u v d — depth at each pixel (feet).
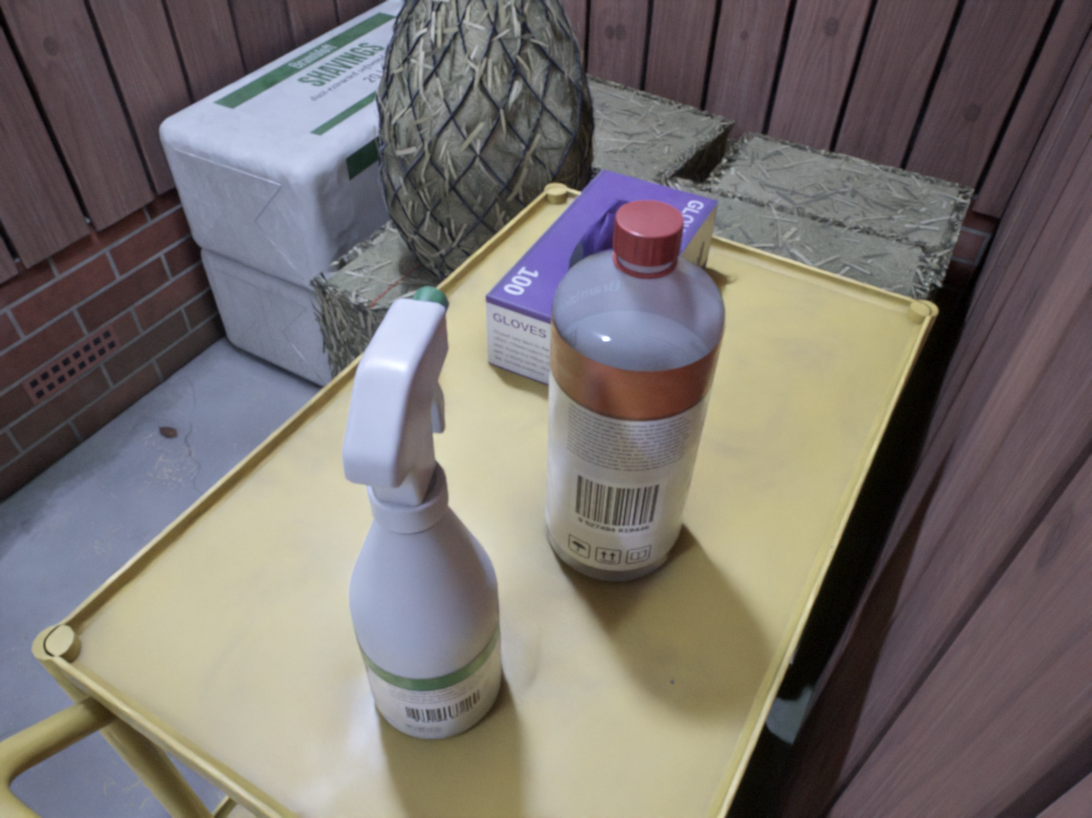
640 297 1.692
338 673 1.720
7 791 1.471
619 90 5.995
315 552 1.928
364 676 1.717
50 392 5.599
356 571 1.399
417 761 1.597
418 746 1.618
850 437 2.212
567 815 1.533
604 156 5.329
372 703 1.677
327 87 5.662
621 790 1.566
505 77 3.831
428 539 1.286
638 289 1.678
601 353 1.794
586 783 1.574
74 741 1.655
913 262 4.064
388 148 4.178
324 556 1.921
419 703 1.500
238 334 6.503
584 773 1.587
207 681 1.703
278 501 2.030
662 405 1.474
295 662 1.736
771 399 2.308
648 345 1.774
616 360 1.817
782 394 2.322
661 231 1.349
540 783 1.573
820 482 2.102
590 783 1.574
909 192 5.087
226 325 6.515
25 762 1.559
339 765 1.589
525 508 2.028
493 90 3.818
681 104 5.849
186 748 1.569
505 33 3.753
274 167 5.009
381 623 1.360
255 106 5.450
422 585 1.315
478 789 1.563
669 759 1.608
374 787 1.562
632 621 1.817
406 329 1.134
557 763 1.599
